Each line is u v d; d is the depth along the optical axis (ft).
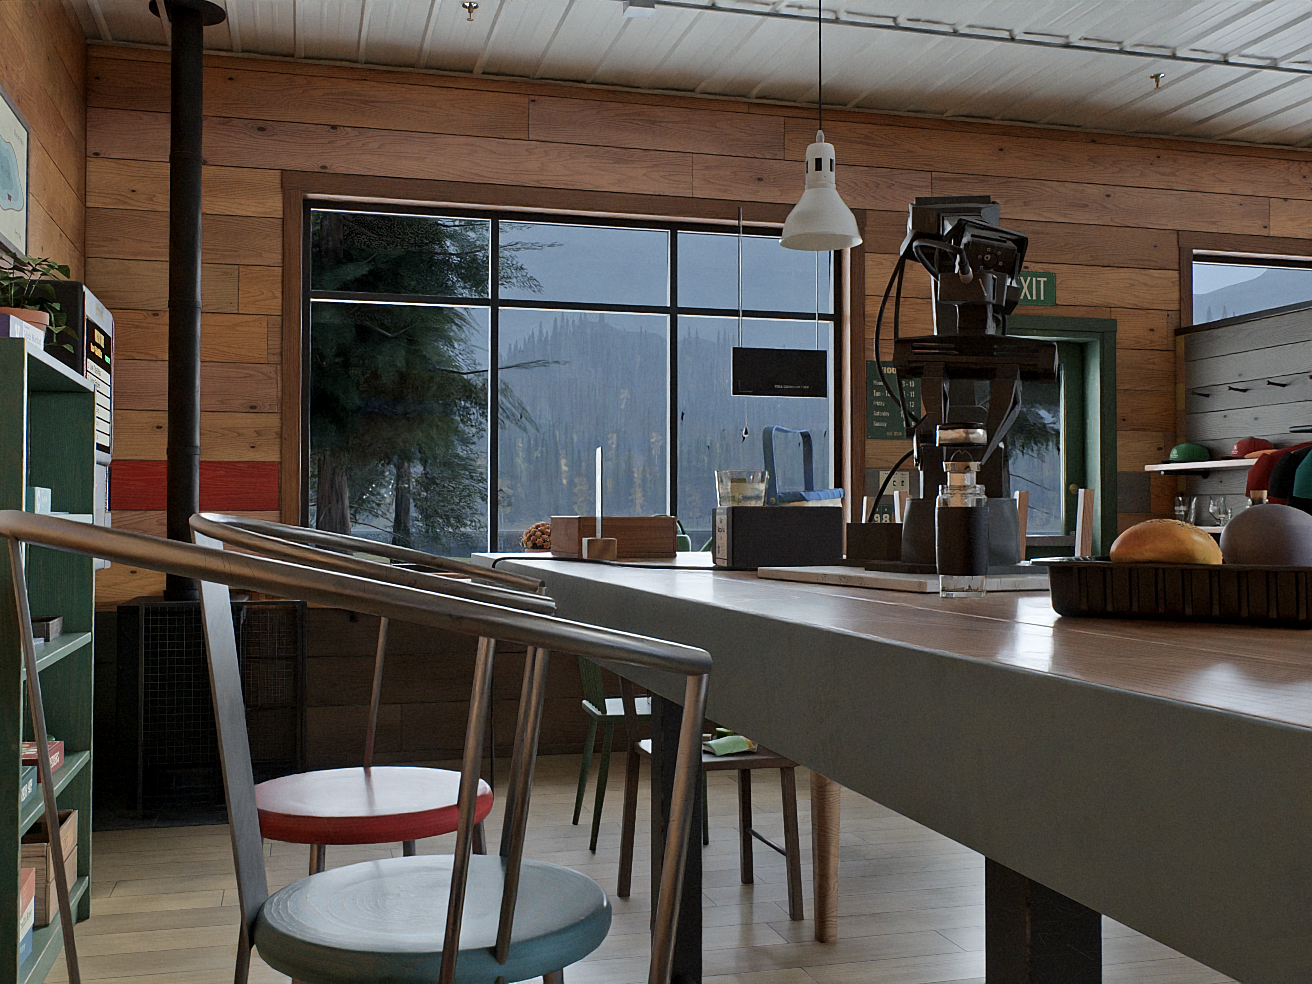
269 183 19.207
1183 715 1.689
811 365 21.211
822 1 17.245
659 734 7.927
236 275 19.059
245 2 17.300
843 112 21.607
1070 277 22.647
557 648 1.948
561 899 4.077
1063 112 21.757
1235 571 2.902
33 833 11.808
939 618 3.119
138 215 18.726
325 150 19.421
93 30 18.302
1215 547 2.991
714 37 18.542
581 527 7.642
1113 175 22.921
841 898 12.576
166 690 15.832
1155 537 2.976
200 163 17.478
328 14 17.710
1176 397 23.126
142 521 18.648
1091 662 2.174
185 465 17.228
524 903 4.046
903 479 21.723
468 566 4.726
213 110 19.022
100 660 18.461
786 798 11.920
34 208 15.052
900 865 13.772
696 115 20.943
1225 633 2.709
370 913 3.944
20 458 8.917
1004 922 4.046
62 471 11.938
